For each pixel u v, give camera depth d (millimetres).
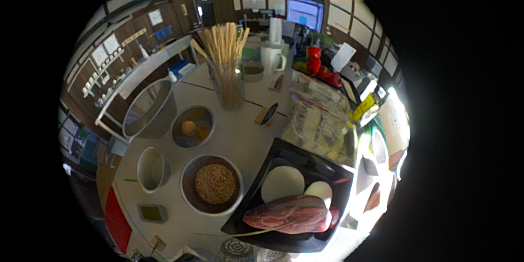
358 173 144
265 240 109
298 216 117
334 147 186
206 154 233
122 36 479
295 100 287
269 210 153
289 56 611
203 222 182
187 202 170
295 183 212
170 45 1028
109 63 485
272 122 313
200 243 135
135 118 339
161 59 1041
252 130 325
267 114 319
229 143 311
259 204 201
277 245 89
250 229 148
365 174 119
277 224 122
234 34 175
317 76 366
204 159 245
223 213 154
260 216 148
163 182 219
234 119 356
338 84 296
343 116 226
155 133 294
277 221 125
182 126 312
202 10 3023
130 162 296
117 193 189
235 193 201
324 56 404
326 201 149
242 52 634
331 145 192
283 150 226
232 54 219
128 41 636
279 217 130
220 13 2694
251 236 121
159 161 295
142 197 211
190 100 442
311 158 190
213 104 407
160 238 118
